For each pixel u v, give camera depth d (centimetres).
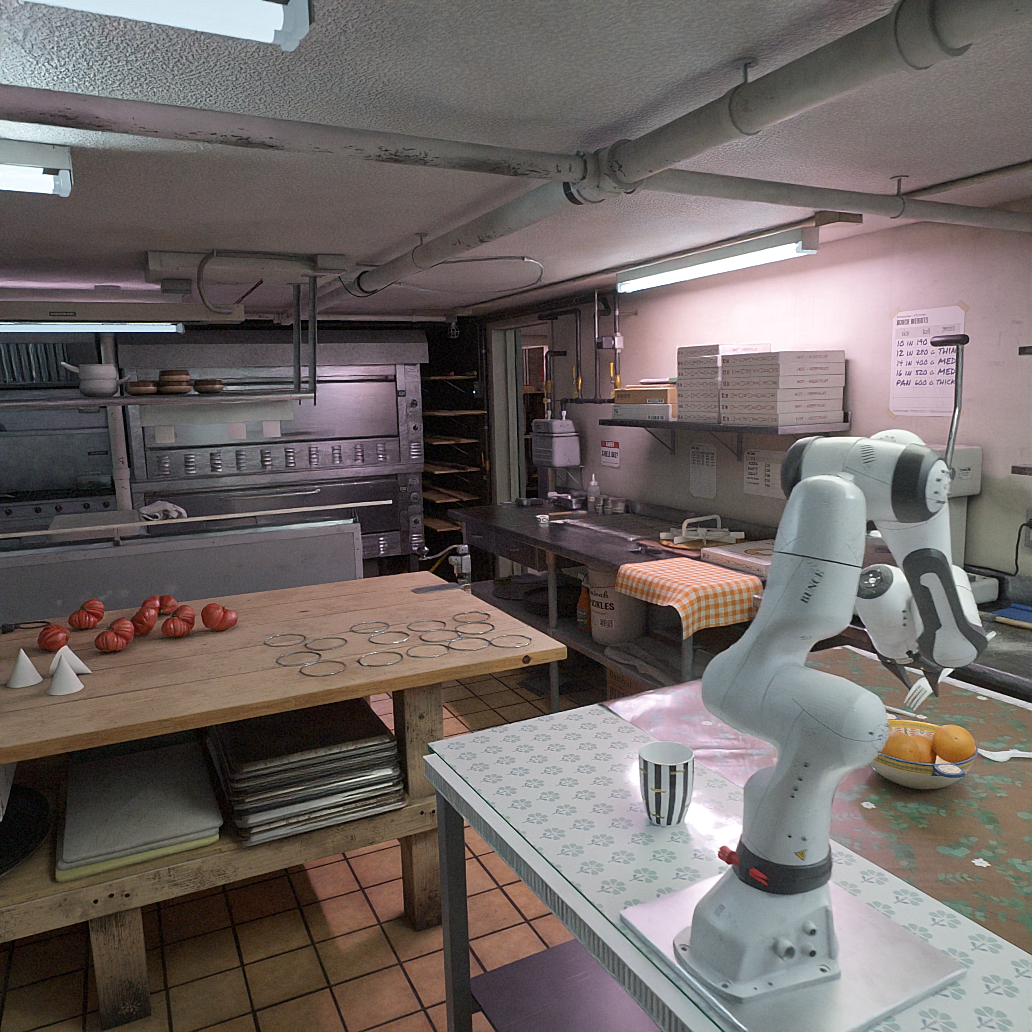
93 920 210.1
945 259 277.5
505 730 190.4
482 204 236.7
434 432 729.9
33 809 232.7
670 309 413.4
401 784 238.1
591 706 203.1
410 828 240.3
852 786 159.4
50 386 621.4
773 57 134.7
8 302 295.4
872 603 139.5
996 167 211.8
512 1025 181.3
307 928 254.1
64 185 170.9
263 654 240.0
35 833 216.7
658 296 421.2
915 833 142.5
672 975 110.3
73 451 640.0
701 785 161.8
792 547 106.7
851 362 316.4
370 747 235.1
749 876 109.1
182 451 555.7
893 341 298.6
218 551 323.8
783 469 118.7
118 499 533.2
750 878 109.1
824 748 100.3
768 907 107.0
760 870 108.7
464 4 112.8
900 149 192.1
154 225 252.0
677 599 291.5
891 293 297.6
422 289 416.6
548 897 132.5
